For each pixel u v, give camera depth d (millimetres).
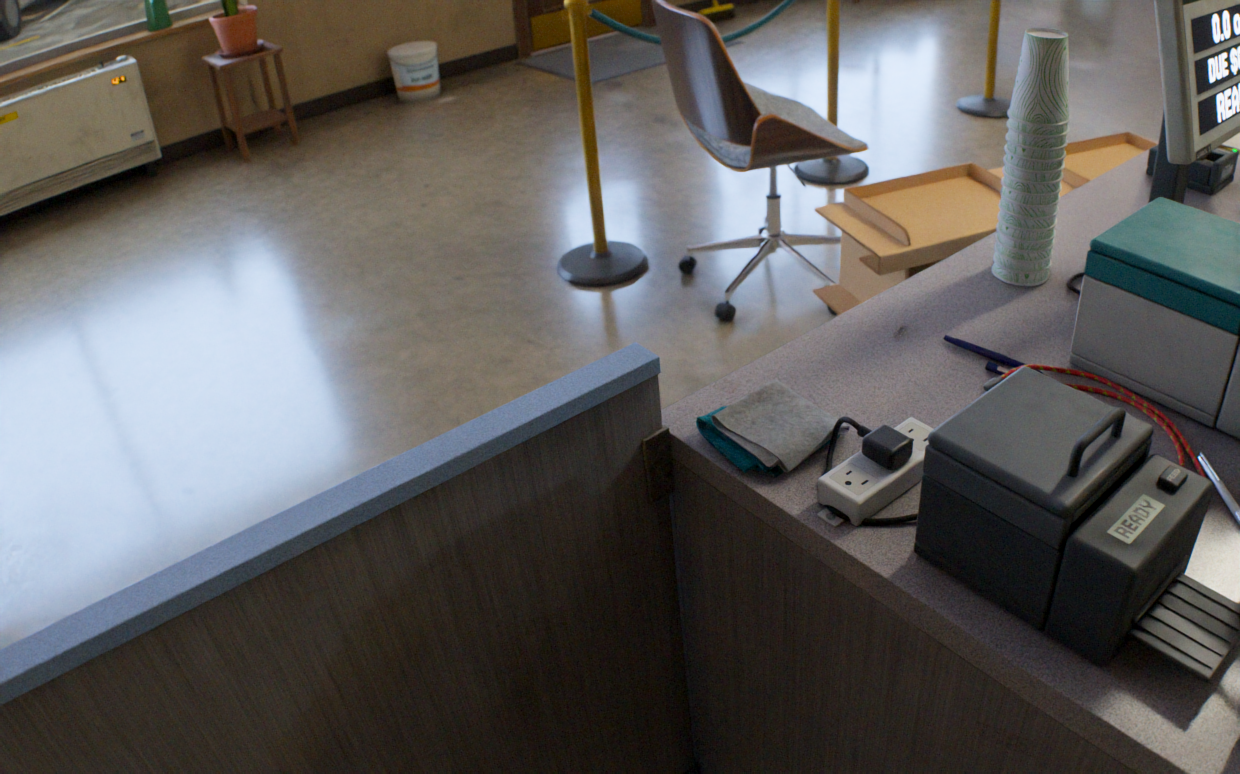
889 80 5118
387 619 841
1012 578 749
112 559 2104
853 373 1090
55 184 4192
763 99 3074
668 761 1272
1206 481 728
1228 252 963
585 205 3788
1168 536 681
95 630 643
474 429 857
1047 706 716
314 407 2648
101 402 2703
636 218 3658
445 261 3415
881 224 1909
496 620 939
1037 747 744
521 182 4035
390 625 846
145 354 2943
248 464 2426
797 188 3850
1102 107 4684
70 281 3469
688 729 1273
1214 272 926
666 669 1179
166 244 3711
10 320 3210
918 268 2184
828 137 2712
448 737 955
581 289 3186
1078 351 1065
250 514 2251
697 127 2744
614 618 1068
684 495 1038
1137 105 4716
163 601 673
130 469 2412
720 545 1020
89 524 2213
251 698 765
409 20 5259
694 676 1215
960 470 750
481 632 931
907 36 5963
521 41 5795
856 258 2035
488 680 964
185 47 4450
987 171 2083
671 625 1149
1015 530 727
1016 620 766
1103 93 4890
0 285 3489
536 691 1024
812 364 1110
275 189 4158
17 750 618
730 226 3562
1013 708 749
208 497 2309
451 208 3833
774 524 921
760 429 967
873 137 4340
